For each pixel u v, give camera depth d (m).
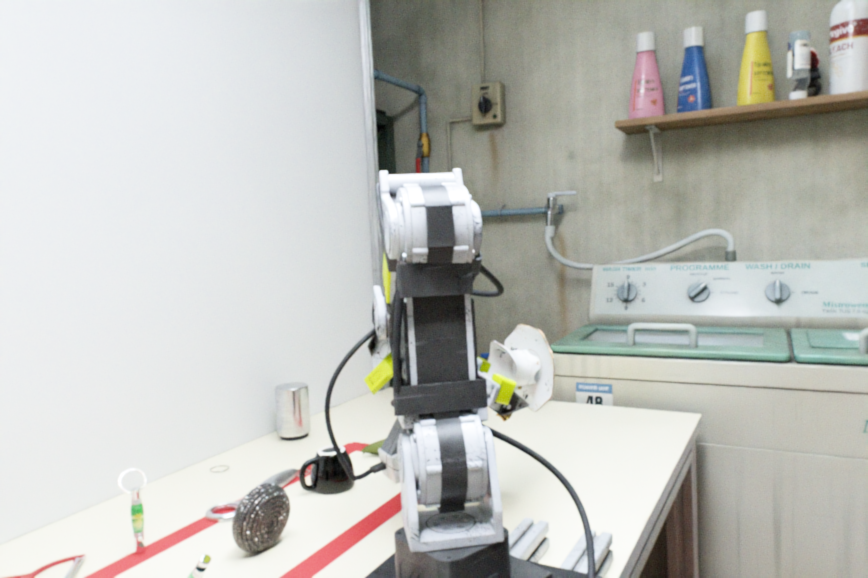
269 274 1.263
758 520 1.279
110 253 0.976
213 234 1.144
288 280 1.310
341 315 1.460
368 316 1.551
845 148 1.628
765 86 1.582
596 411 1.311
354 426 1.282
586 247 1.920
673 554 1.256
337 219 1.447
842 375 1.196
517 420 1.273
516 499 0.904
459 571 0.537
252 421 1.225
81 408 0.939
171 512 0.917
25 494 0.875
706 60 1.740
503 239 2.027
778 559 1.271
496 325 2.064
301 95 1.345
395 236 0.561
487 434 0.581
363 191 1.533
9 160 0.856
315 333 1.382
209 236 1.136
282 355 1.295
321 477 0.948
